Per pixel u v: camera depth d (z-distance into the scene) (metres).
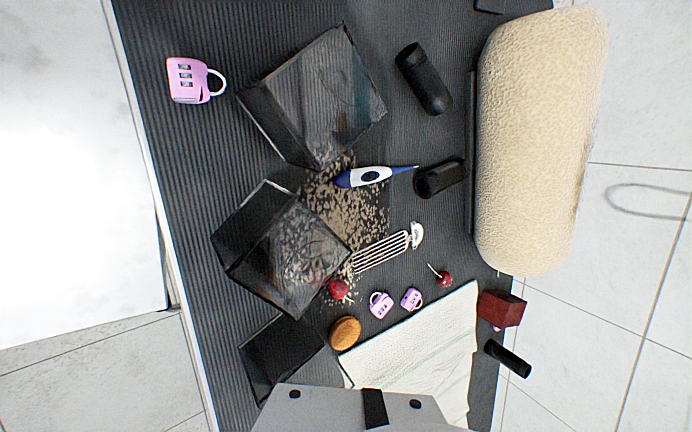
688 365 0.483
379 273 0.390
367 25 0.295
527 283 0.678
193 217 0.252
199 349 0.283
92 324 0.334
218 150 0.250
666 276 0.480
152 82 0.215
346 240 0.347
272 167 0.279
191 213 0.250
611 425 0.594
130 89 0.211
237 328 0.299
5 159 0.268
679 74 0.428
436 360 0.513
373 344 0.410
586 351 0.602
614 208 0.516
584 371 0.613
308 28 0.265
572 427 0.660
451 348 0.531
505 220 0.379
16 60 0.258
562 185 0.341
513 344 0.742
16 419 0.730
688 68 0.421
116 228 0.323
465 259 0.492
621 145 0.492
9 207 0.277
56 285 0.308
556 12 0.293
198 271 0.265
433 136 0.382
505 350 0.582
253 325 0.308
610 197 0.518
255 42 0.244
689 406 0.493
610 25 0.477
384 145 0.343
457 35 0.362
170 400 0.920
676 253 0.466
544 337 0.669
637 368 0.538
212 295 0.277
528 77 0.310
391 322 0.428
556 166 0.332
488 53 0.341
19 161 0.273
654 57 0.445
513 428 0.795
